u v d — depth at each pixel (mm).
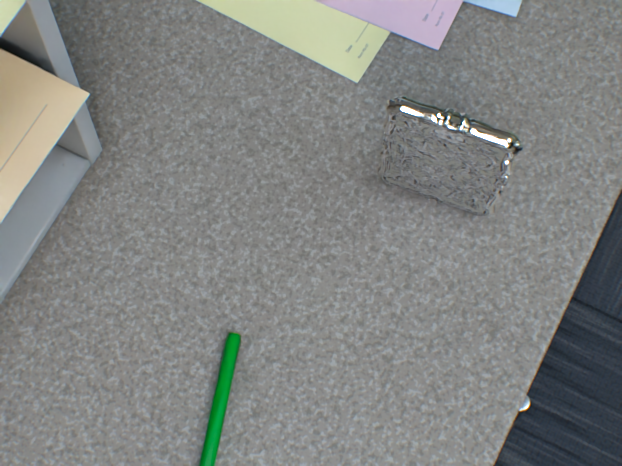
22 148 575
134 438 657
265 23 755
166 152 723
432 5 757
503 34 750
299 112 732
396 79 739
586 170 714
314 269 693
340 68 742
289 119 730
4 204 564
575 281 688
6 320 684
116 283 691
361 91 737
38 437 658
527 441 1558
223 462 651
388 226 702
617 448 1553
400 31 750
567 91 734
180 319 682
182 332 680
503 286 687
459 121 615
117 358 674
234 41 752
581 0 759
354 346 675
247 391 666
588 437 1559
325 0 759
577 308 1626
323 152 721
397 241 699
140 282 691
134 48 751
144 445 655
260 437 656
